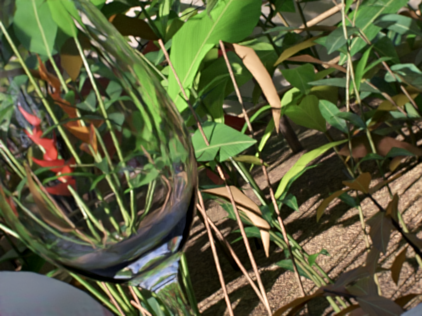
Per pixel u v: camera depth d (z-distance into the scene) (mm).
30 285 248
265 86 2723
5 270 6714
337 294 1943
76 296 249
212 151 2658
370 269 1854
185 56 3508
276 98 2730
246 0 3565
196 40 3508
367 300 1914
